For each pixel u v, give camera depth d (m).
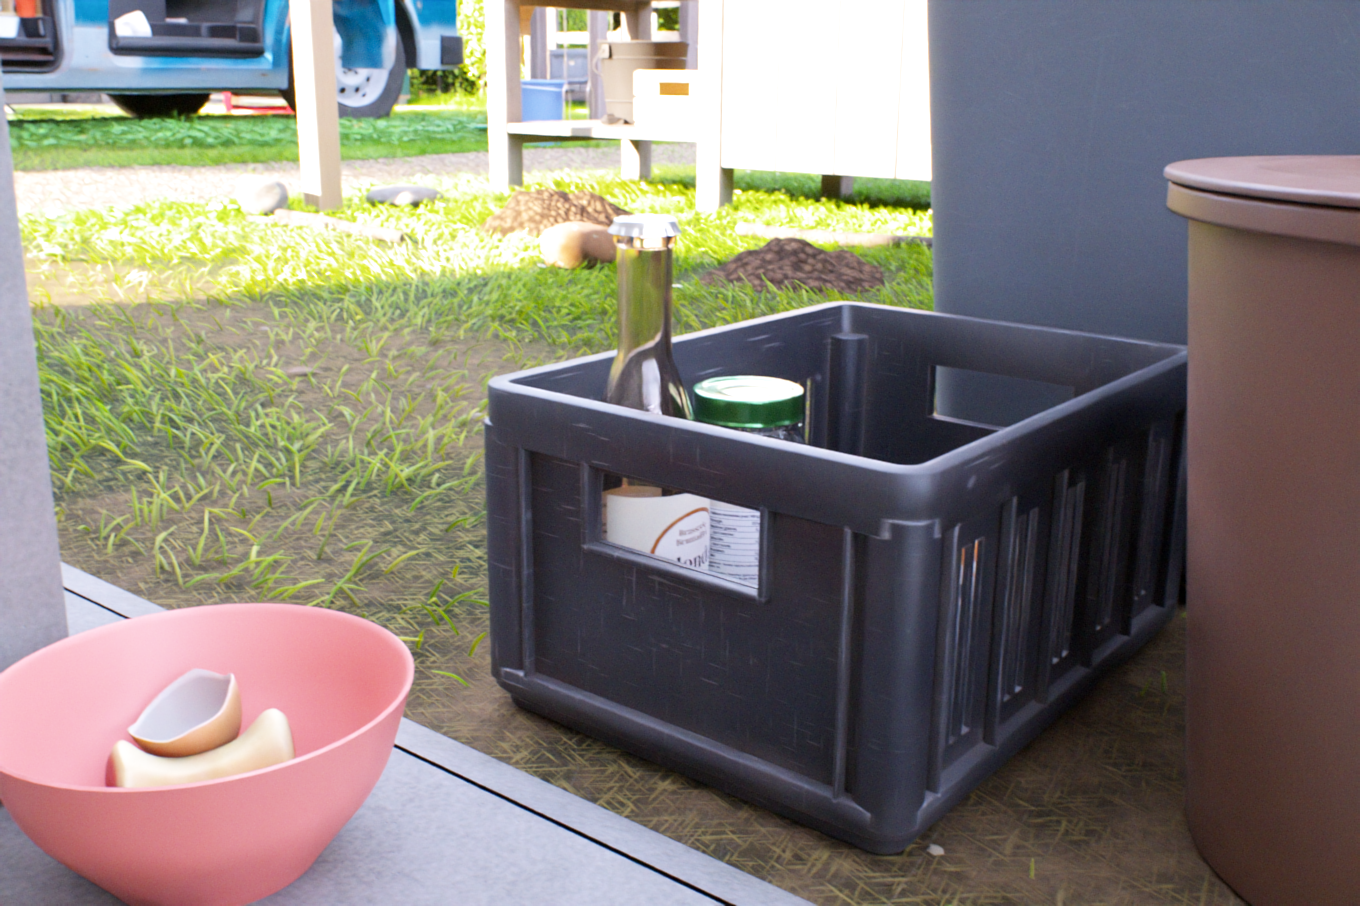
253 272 2.006
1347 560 0.426
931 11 0.785
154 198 2.902
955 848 0.533
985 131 0.776
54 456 1.050
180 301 1.750
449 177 3.623
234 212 2.698
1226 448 0.467
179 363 1.385
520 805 0.560
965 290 0.810
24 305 0.503
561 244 2.038
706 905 0.474
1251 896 0.494
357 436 1.119
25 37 5.097
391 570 0.820
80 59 5.141
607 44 3.284
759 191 3.508
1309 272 0.415
